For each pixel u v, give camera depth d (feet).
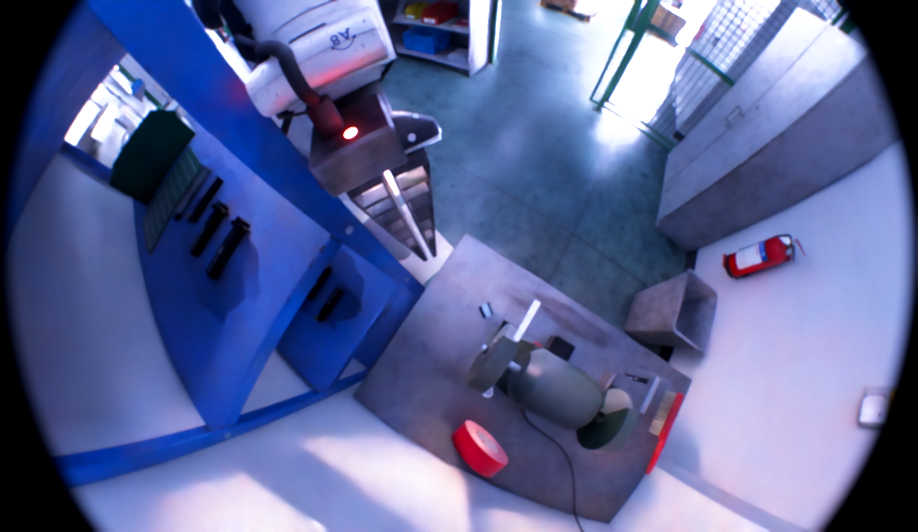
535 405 1.313
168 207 0.943
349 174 0.328
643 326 3.723
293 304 0.808
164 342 0.687
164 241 0.874
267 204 0.898
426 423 1.850
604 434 1.219
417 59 7.296
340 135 0.308
